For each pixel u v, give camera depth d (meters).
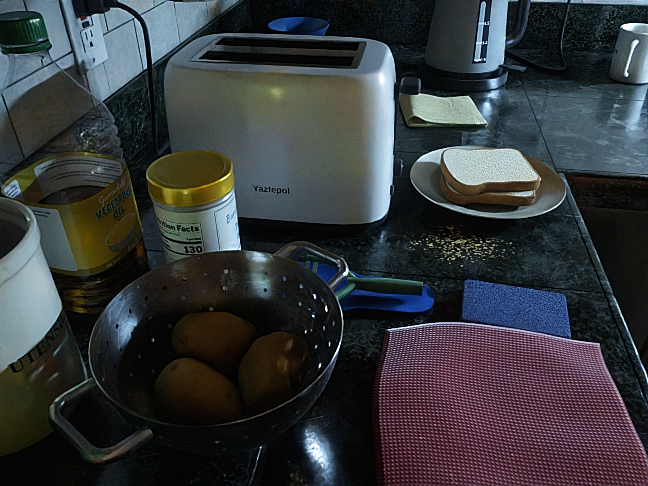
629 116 0.955
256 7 1.337
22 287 0.373
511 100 1.020
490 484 0.370
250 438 0.348
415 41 1.323
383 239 0.652
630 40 1.050
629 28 1.096
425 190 0.712
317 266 0.573
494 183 0.687
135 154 0.836
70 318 0.543
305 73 0.562
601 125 0.924
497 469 0.381
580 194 0.801
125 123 0.799
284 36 0.678
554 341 0.480
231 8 1.210
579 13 1.233
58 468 0.409
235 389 0.408
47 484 0.399
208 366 0.414
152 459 0.415
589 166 0.802
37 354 0.398
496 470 0.380
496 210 0.694
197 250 0.506
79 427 0.439
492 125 0.926
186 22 0.995
